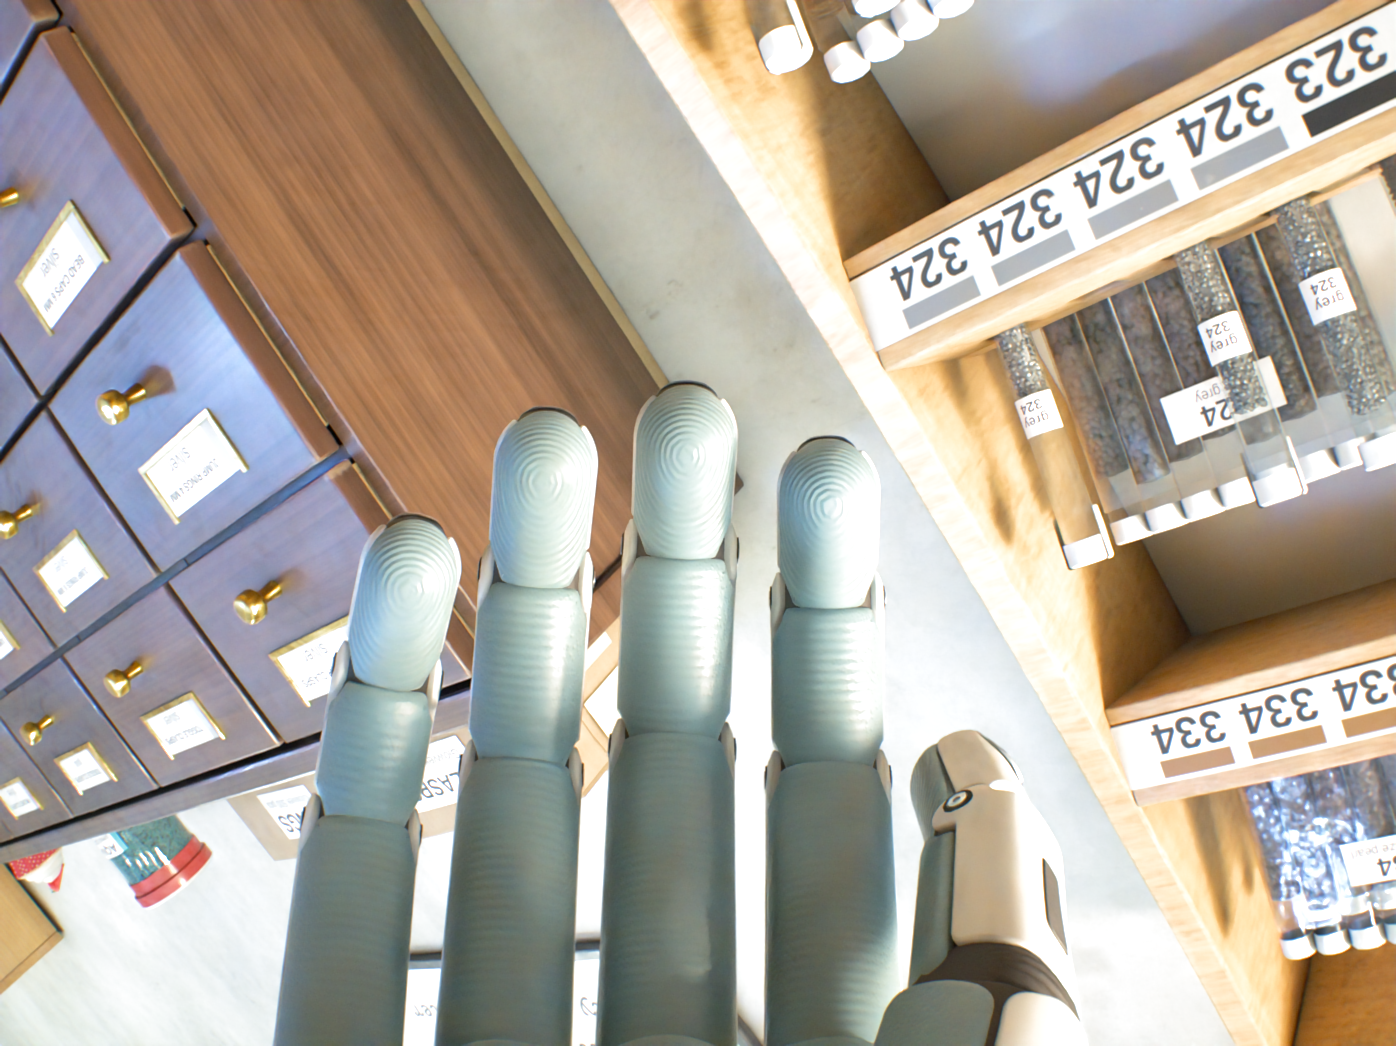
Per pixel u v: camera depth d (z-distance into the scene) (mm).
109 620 805
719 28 490
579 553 165
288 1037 131
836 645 167
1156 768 528
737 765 887
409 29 679
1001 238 451
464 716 620
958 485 508
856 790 163
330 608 623
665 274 709
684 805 163
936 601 729
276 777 761
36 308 630
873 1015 143
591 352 704
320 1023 131
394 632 147
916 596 734
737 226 670
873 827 161
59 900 1936
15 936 1957
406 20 680
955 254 464
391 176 637
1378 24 352
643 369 731
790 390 706
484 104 704
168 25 562
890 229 536
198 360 578
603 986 151
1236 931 577
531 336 674
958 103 560
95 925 1894
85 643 803
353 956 137
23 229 604
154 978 1870
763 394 717
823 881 154
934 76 559
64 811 1002
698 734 171
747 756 877
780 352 697
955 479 508
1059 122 541
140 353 601
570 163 702
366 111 638
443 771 743
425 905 1235
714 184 664
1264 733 494
